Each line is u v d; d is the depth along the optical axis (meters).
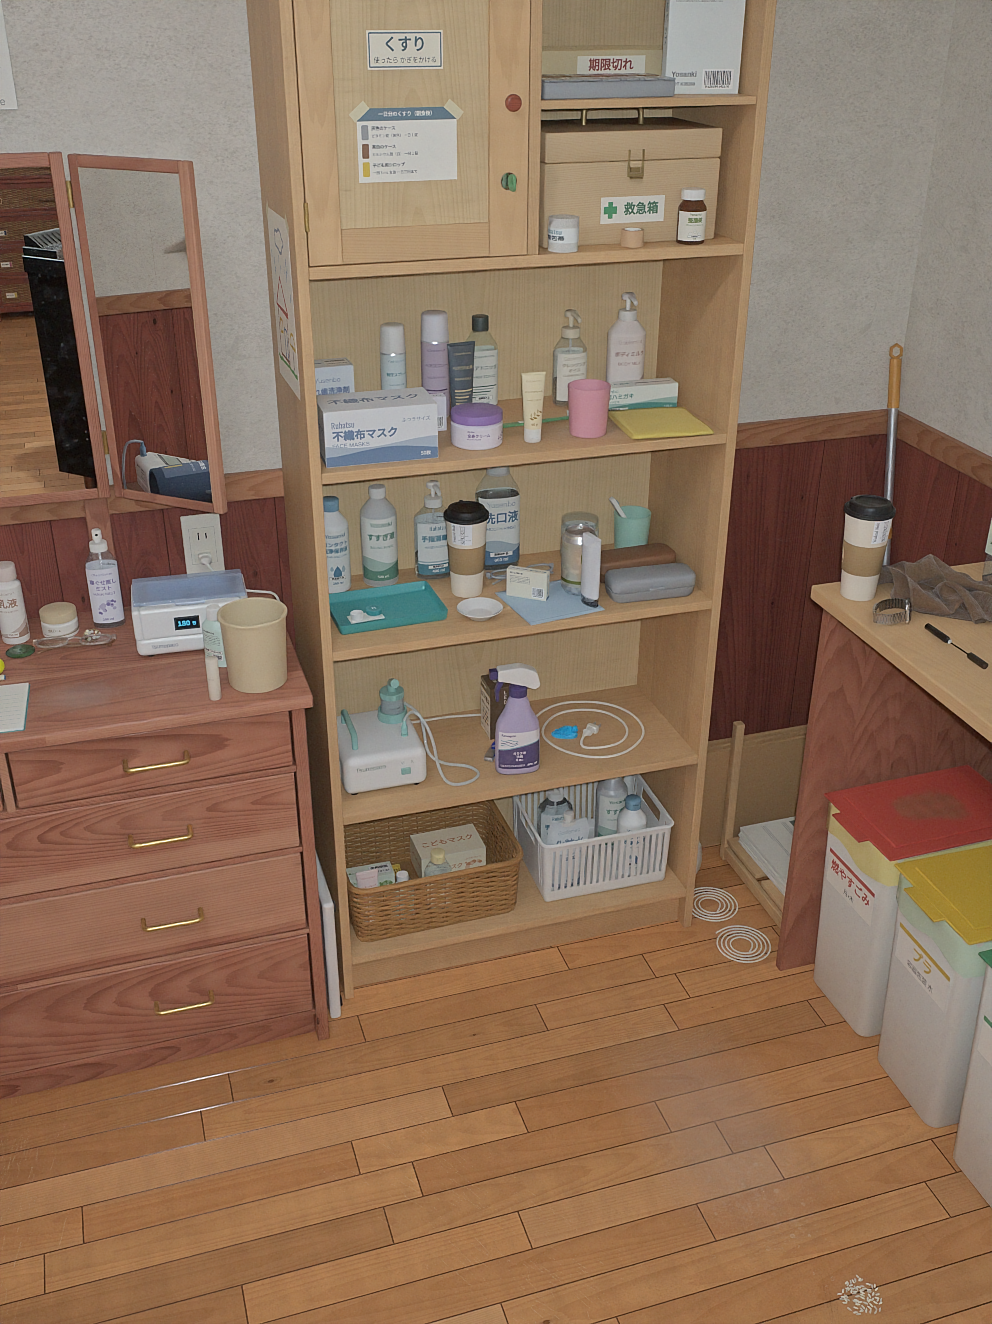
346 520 2.396
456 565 2.387
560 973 2.644
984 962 2.097
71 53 1.997
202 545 2.400
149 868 2.186
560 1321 1.960
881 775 2.490
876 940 2.368
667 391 2.372
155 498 2.218
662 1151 2.245
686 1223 2.115
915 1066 2.296
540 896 2.705
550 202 2.041
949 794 2.428
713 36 2.006
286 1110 2.321
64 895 2.161
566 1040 2.477
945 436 2.576
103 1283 2.013
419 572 2.479
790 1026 2.514
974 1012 2.158
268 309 2.260
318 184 1.872
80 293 2.090
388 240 1.938
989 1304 1.989
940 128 2.480
